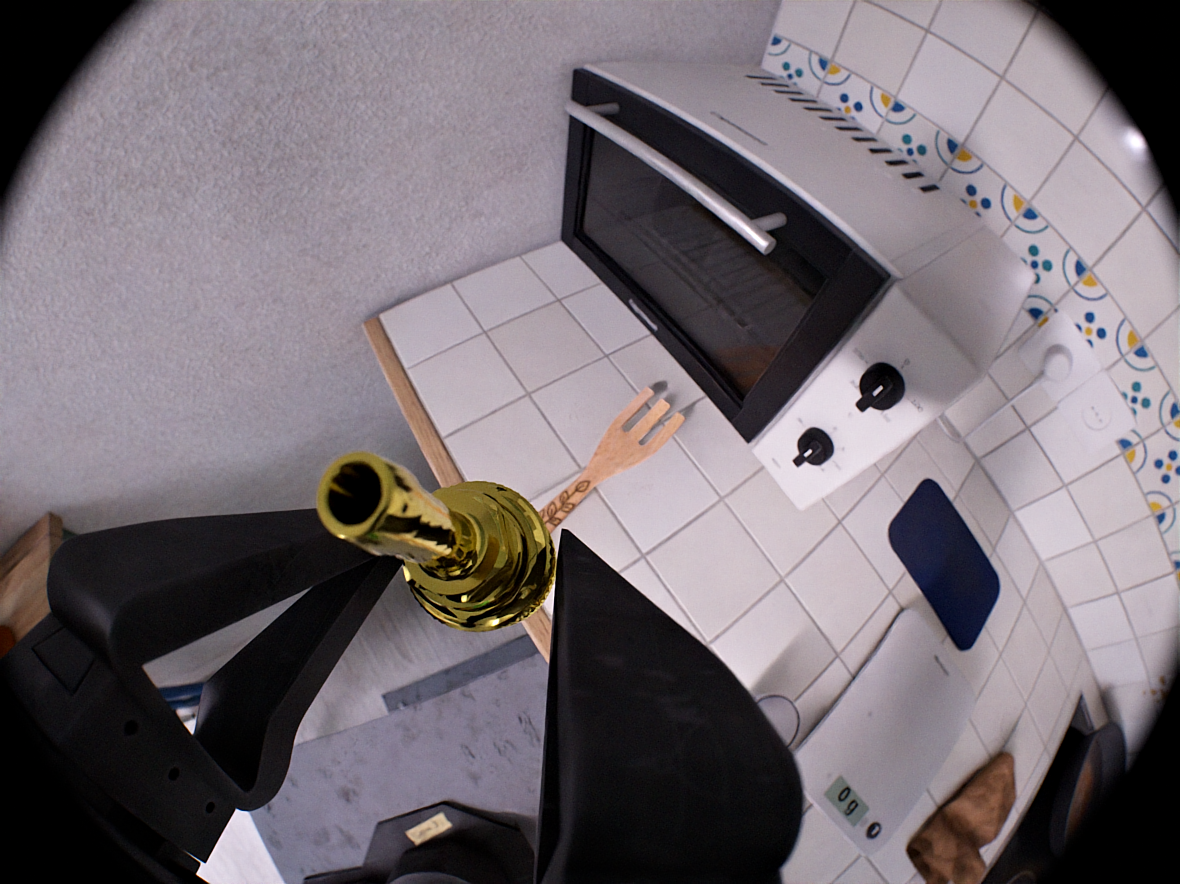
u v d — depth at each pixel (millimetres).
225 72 181
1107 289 230
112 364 278
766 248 239
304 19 187
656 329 459
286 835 295
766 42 423
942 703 312
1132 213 165
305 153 285
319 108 259
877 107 363
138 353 297
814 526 412
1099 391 273
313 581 63
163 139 185
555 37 317
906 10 248
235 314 358
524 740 393
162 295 280
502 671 425
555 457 420
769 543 400
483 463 410
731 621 363
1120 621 284
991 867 214
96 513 362
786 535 405
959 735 294
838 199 249
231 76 187
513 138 402
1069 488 347
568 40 326
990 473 461
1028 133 228
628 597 64
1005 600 384
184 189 230
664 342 459
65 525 324
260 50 186
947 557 403
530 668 429
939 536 415
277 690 56
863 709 312
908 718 306
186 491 473
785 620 366
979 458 473
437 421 425
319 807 322
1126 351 230
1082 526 337
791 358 318
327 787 336
